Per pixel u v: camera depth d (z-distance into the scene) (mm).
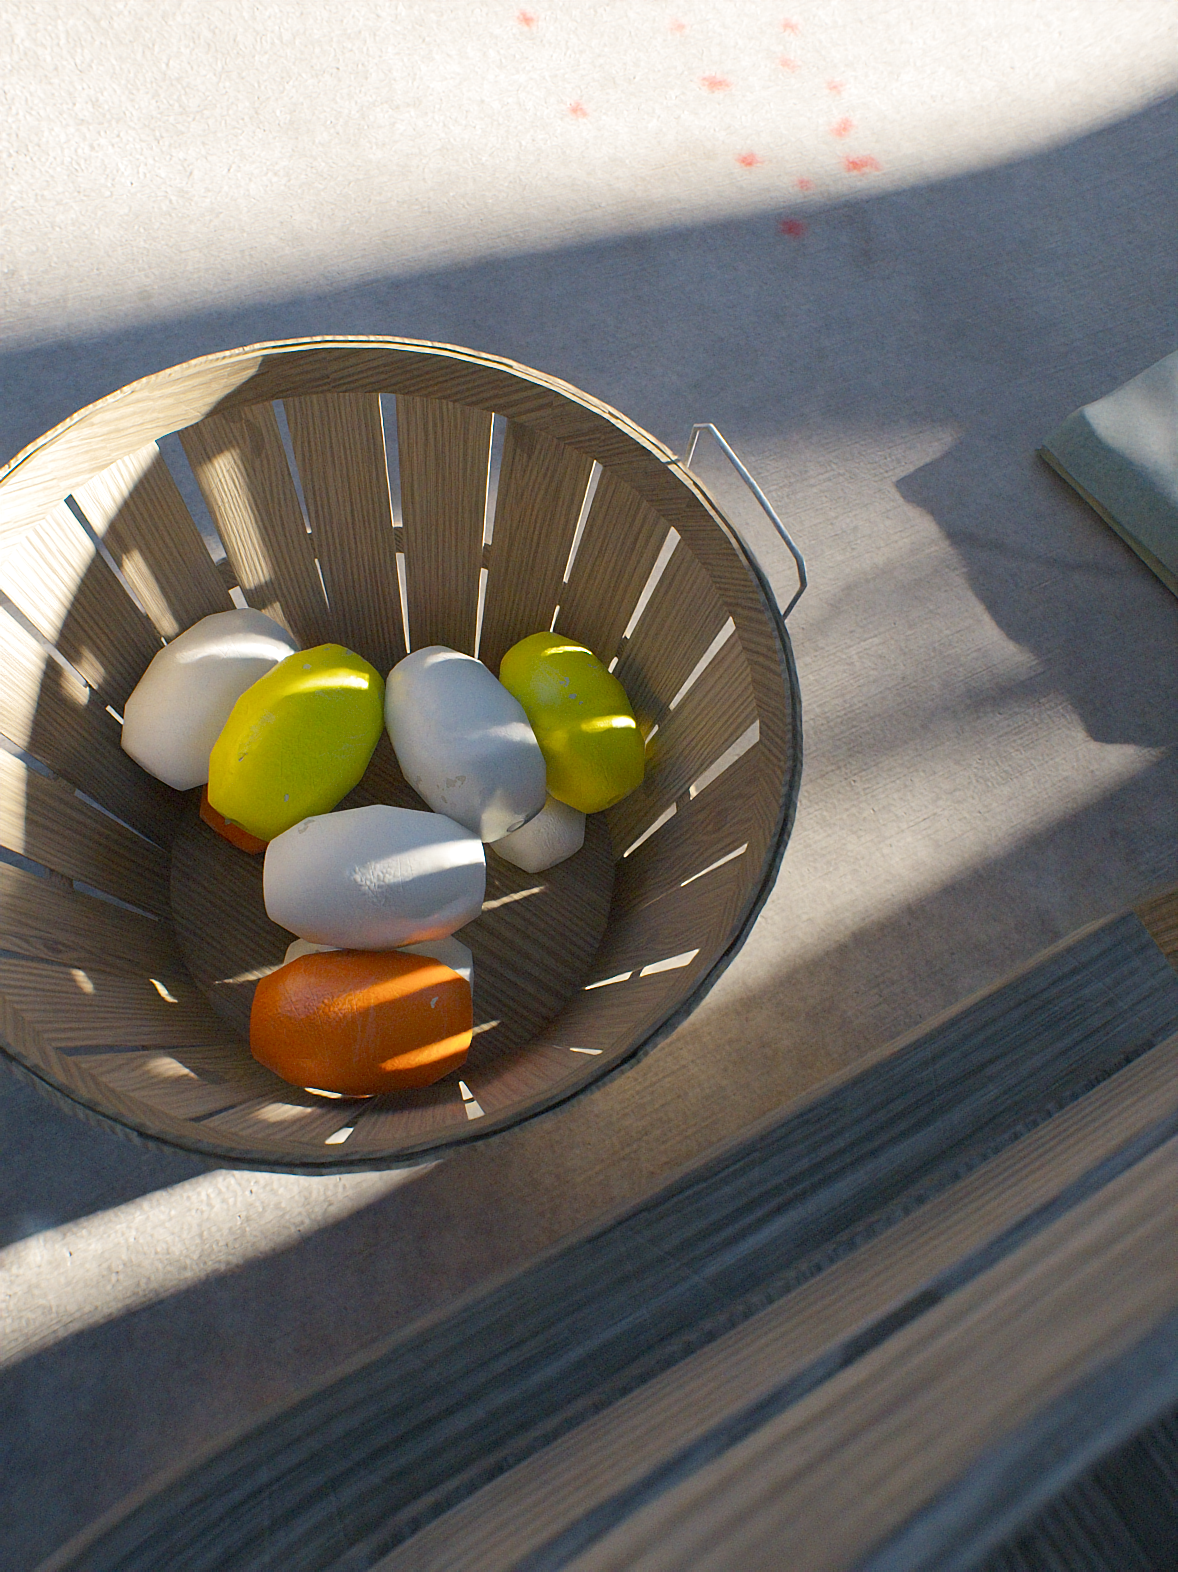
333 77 1073
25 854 523
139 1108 396
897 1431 197
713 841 555
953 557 916
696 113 1127
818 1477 196
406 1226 645
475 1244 646
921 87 1193
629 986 560
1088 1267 223
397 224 998
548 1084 453
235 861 717
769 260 1043
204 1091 497
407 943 555
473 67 1110
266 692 561
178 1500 319
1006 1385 192
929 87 1195
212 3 1083
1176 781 852
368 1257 636
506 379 551
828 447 950
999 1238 280
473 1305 351
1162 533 904
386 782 755
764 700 509
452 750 563
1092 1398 181
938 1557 169
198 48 1058
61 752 576
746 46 1185
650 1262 363
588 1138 680
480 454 603
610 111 1110
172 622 637
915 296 1050
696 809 597
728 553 524
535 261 1000
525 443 588
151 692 589
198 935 693
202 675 591
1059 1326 203
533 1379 344
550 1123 681
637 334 977
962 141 1164
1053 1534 336
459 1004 551
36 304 903
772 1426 231
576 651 640
